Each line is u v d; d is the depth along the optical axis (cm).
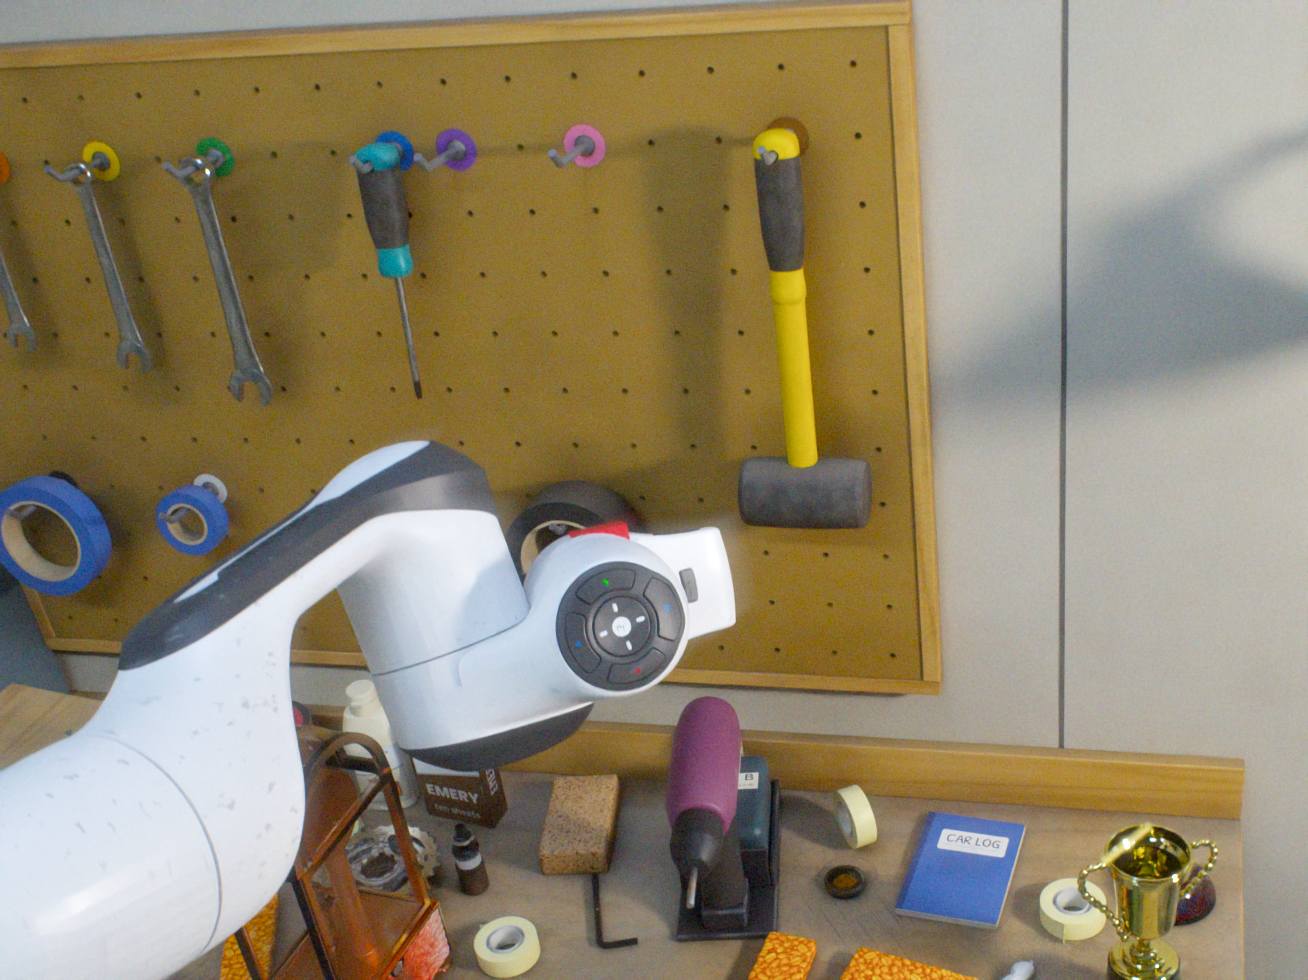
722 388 135.1
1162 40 114.1
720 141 123.5
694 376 135.0
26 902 61.8
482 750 90.2
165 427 150.6
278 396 145.7
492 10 123.7
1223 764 146.8
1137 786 149.8
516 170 128.1
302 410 146.0
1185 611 140.1
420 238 133.4
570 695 88.1
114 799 66.1
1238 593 137.9
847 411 133.7
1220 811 149.3
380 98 127.2
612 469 142.1
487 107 125.6
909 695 152.0
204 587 76.8
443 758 90.5
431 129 127.7
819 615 146.1
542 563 98.0
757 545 143.3
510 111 125.4
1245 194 118.8
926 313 129.3
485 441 143.5
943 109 120.3
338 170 131.6
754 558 144.1
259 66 128.0
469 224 131.7
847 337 129.9
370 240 134.6
